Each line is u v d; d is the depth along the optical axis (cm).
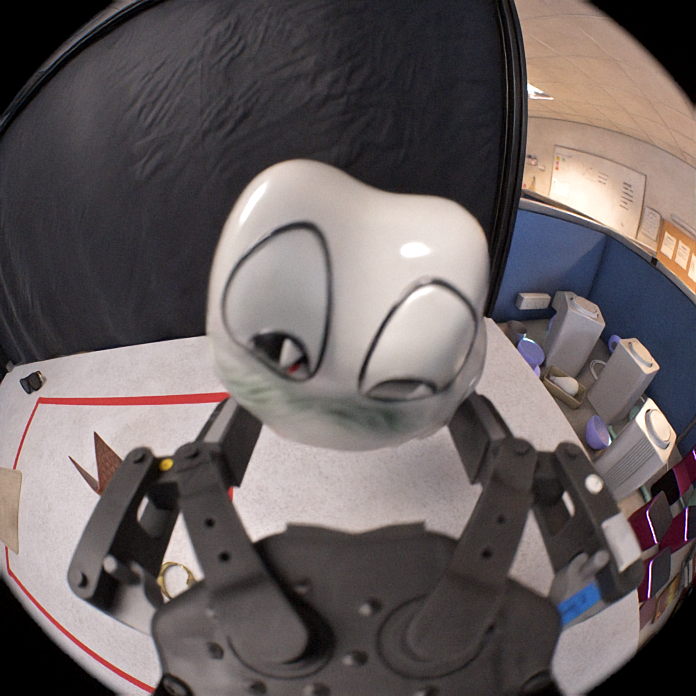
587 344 62.8
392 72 32.3
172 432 40.2
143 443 37.6
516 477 5.8
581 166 256.0
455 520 30.5
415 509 32.3
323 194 5.4
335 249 5.5
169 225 44.4
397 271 5.6
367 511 32.3
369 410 7.8
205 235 48.2
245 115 34.9
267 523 30.4
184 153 36.4
